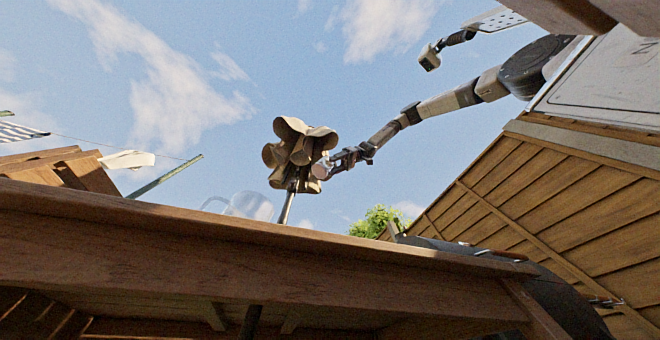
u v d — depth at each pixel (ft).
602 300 2.012
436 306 0.724
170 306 1.290
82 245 0.544
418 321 1.447
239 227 0.656
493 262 0.939
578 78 0.702
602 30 0.469
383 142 2.158
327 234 0.757
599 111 0.644
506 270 0.920
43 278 0.458
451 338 1.161
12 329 1.011
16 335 1.033
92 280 0.483
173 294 0.515
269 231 0.680
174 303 1.243
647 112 0.548
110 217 0.602
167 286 0.520
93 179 1.537
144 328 1.490
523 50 1.170
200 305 1.085
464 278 0.909
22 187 0.546
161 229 0.651
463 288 0.850
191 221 0.622
